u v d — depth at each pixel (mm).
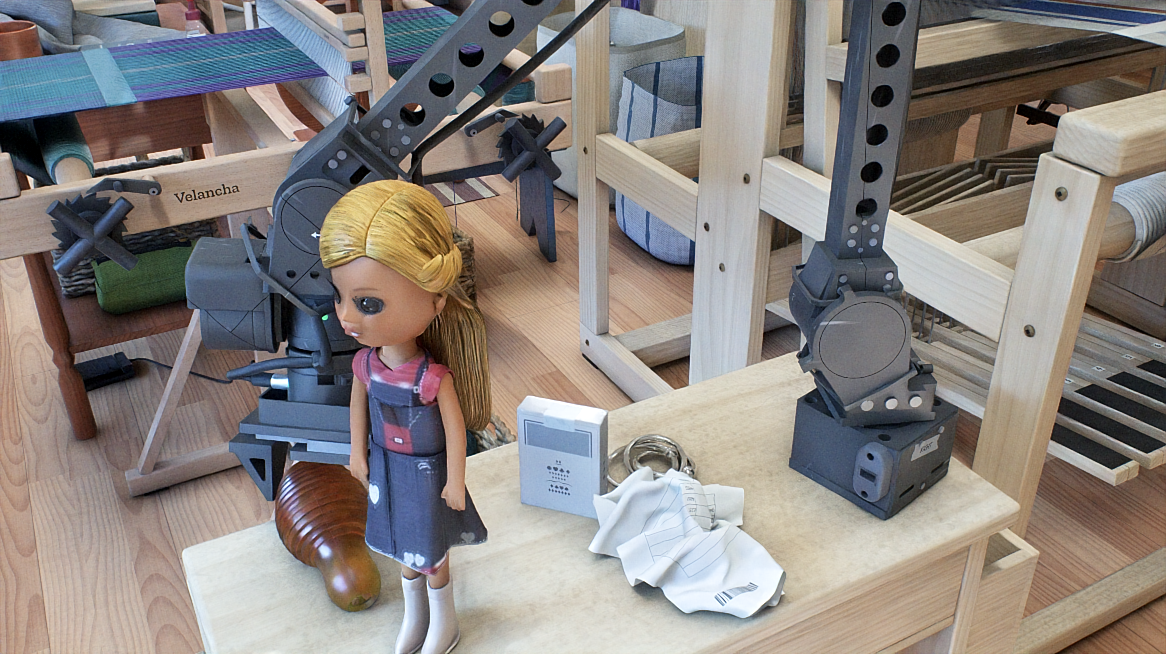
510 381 2053
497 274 2457
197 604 750
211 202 1075
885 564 774
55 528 1686
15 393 2033
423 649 689
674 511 774
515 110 1200
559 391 2021
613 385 2037
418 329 574
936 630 903
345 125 649
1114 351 1783
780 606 737
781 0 1332
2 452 1866
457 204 2822
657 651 702
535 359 2124
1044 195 1038
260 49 1298
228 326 711
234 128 1563
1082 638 1462
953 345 1871
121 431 1919
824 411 830
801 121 1514
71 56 1278
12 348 2182
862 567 770
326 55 1194
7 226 991
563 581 761
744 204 1496
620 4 3174
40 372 2099
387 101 666
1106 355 1772
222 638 716
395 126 669
